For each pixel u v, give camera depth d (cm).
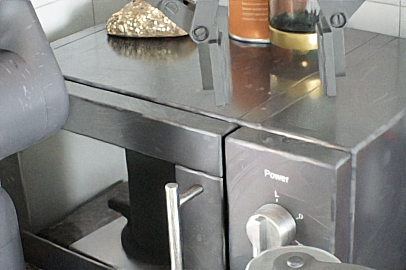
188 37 99.9
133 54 95.4
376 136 74.1
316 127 75.5
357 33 98.8
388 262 83.3
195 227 81.5
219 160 76.5
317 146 72.4
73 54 96.4
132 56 94.8
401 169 80.4
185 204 81.2
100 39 100.9
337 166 69.4
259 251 72.9
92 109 84.5
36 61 77.1
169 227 77.1
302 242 74.0
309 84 84.8
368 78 85.7
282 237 72.3
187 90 84.8
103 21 115.8
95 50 97.3
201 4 48.1
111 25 100.7
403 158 80.2
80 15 112.1
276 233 72.4
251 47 95.7
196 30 48.8
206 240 81.3
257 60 91.8
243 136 74.9
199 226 81.1
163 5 48.8
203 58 49.9
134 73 89.9
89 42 100.0
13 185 97.9
